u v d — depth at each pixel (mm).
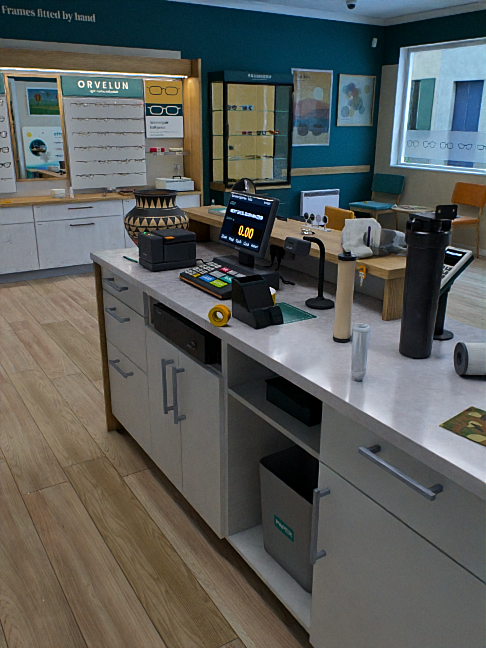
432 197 7355
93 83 5776
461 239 7095
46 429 2980
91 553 2136
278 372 1487
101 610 1890
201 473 2106
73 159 5876
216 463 1983
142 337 2380
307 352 1540
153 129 6235
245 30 6528
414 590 1246
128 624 1838
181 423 2185
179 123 6370
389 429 1173
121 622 1845
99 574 2038
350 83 7488
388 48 7542
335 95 7421
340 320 1590
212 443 1983
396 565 1282
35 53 5248
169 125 6317
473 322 4608
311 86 7190
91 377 3579
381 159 7971
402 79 7543
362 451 1244
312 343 1602
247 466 2004
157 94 6151
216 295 1986
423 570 1212
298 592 1813
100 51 5782
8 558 2108
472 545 1088
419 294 1445
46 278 5759
